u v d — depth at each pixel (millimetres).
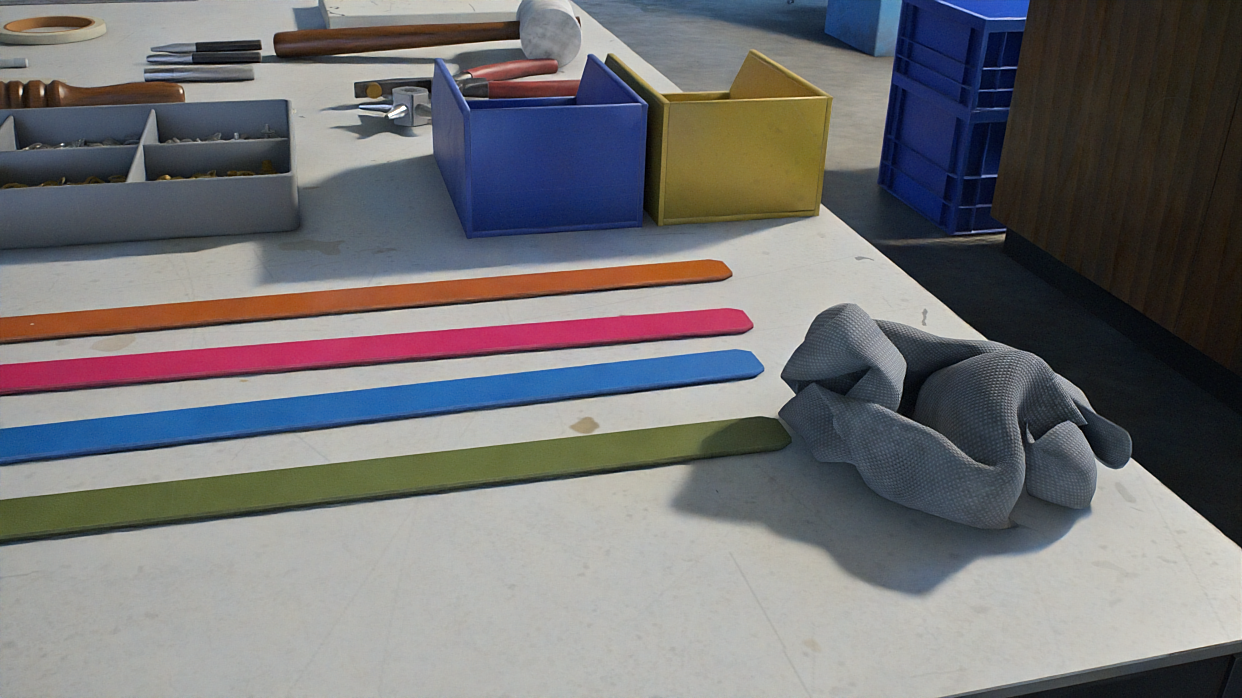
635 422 481
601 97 741
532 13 1014
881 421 428
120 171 699
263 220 652
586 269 618
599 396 500
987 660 357
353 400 483
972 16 2641
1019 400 429
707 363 525
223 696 332
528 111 636
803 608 377
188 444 454
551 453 451
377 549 397
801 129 685
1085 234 2384
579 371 513
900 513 427
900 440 425
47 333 529
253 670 342
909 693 343
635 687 342
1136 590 391
